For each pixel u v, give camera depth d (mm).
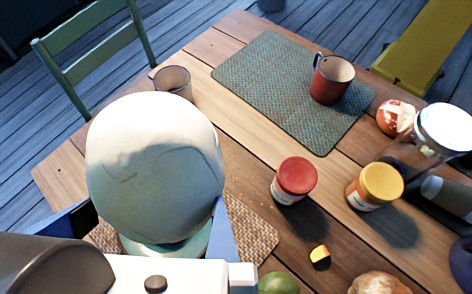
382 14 1714
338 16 1783
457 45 1463
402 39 1132
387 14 1706
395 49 1184
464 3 871
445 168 462
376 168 409
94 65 945
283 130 574
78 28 827
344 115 562
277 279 385
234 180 539
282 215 485
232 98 643
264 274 439
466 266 349
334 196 483
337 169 508
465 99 1268
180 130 159
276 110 600
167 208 154
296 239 458
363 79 606
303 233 461
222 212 146
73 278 51
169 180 153
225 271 68
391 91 574
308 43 696
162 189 152
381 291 344
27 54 2160
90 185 167
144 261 76
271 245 458
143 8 2184
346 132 545
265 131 583
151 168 153
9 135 1715
